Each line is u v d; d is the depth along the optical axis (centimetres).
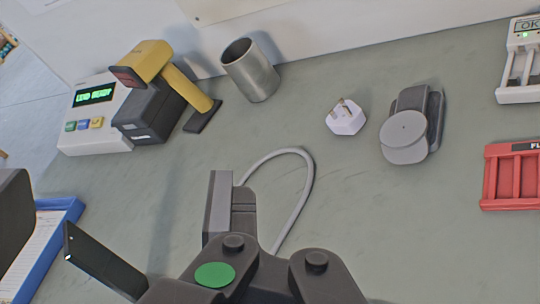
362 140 70.4
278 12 85.6
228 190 14.0
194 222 78.6
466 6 72.2
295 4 82.9
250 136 85.2
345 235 61.7
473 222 53.9
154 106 96.8
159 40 85.4
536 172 53.2
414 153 61.9
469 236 53.2
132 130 98.6
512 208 52.2
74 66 123.3
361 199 63.9
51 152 358.2
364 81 78.4
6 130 439.7
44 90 453.8
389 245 57.5
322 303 9.7
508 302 47.0
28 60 547.4
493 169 55.4
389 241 57.9
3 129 445.7
